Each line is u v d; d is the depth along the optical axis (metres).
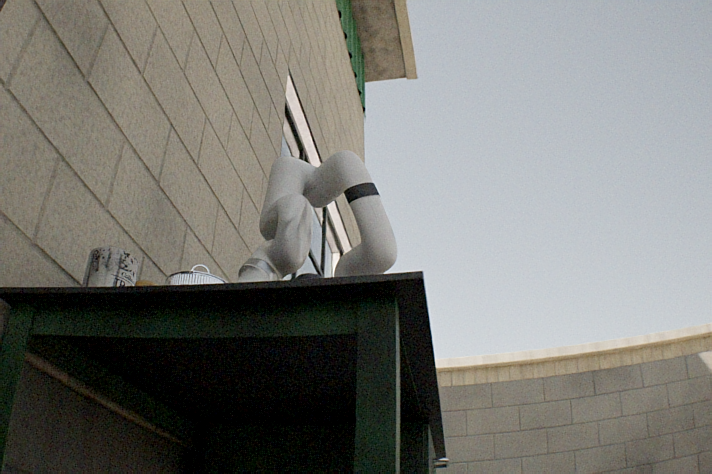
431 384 1.143
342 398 1.245
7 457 0.868
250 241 2.303
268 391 1.226
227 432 1.494
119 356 1.108
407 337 0.928
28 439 0.934
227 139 2.170
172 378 1.199
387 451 0.679
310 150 3.750
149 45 1.609
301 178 1.342
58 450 1.011
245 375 1.138
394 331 0.767
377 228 1.248
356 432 0.702
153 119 1.594
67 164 1.188
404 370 1.069
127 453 1.251
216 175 2.018
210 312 0.852
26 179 1.045
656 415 3.736
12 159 1.008
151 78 1.600
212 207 1.959
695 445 3.497
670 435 3.611
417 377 1.104
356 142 5.520
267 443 1.454
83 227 1.219
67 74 1.205
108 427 1.197
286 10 3.264
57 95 1.164
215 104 2.071
